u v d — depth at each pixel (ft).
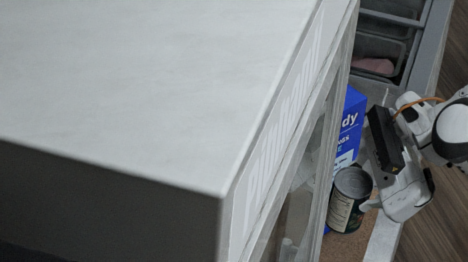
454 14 15.168
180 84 3.256
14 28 3.413
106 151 3.018
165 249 3.094
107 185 3.019
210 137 3.088
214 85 3.262
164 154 3.024
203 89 3.245
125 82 3.247
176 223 3.024
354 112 7.110
